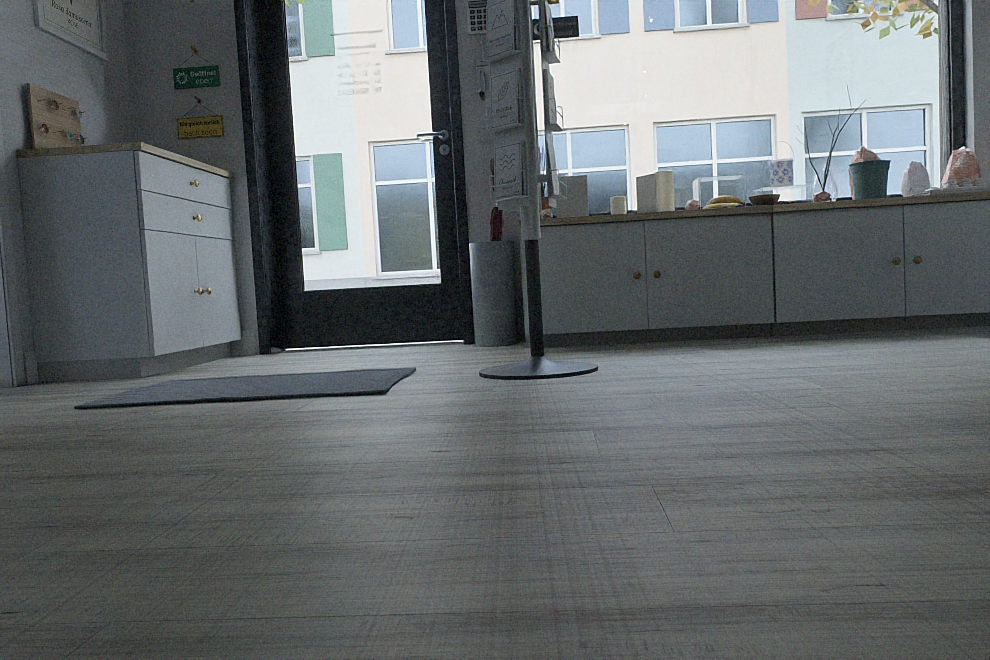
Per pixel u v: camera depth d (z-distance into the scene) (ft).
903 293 10.576
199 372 10.234
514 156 7.802
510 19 7.687
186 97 12.609
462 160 12.329
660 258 10.764
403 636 2.153
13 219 9.768
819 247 10.612
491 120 7.953
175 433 5.642
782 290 10.680
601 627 2.142
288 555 2.873
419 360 10.223
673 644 2.021
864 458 3.833
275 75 13.115
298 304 13.333
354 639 2.151
